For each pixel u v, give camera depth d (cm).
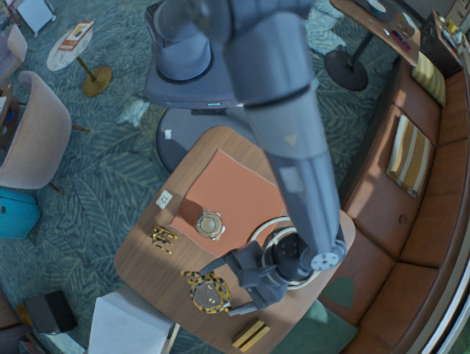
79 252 144.3
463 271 53.2
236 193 76.9
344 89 164.8
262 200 76.5
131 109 161.7
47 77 171.3
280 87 18.9
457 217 68.5
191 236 74.7
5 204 101.1
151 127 159.1
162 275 72.6
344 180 139.8
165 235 74.8
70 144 157.9
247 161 78.7
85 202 150.4
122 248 73.9
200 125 132.2
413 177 101.2
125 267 72.8
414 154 105.5
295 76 18.5
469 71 87.1
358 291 98.0
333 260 31.1
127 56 170.7
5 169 79.5
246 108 23.7
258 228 75.1
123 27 177.9
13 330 96.5
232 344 65.2
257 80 18.7
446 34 93.8
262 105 21.4
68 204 150.1
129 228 147.7
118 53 171.8
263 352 67.6
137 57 170.2
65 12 192.7
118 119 160.6
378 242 103.9
